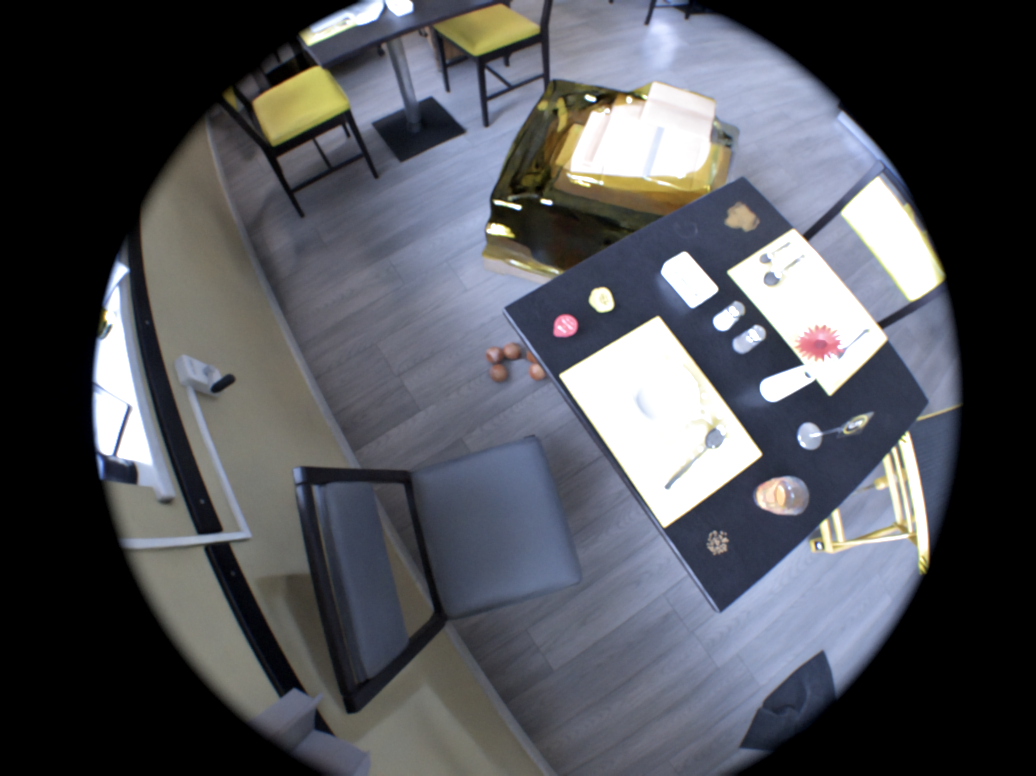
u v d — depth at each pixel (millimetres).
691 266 864
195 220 1240
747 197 951
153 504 505
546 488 1038
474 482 1038
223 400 872
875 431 792
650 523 1455
